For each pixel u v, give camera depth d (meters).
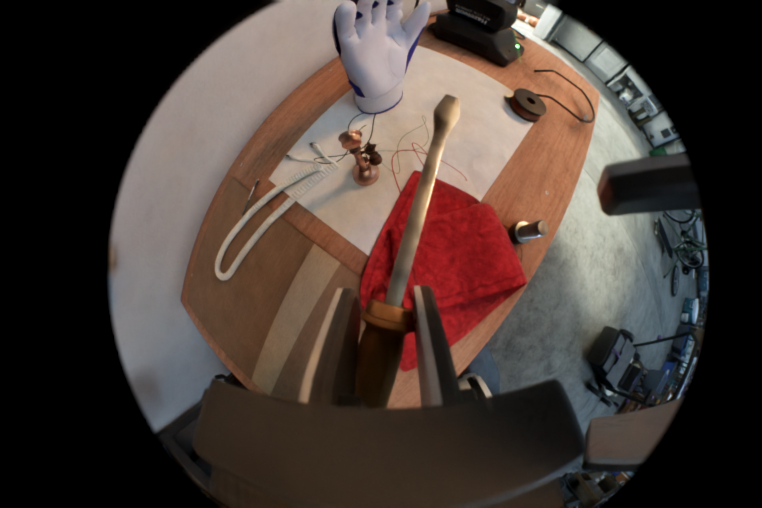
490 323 0.268
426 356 0.058
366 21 0.084
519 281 0.213
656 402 0.295
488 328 0.268
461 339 0.268
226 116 0.167
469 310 0.263
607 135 1.080
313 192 0.256
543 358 1.162
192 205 0.212
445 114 0.099
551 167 0.258
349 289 0.091
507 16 0.118
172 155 0.114
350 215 0.258
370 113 0.247
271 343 0.262
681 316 1.200
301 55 0.183
